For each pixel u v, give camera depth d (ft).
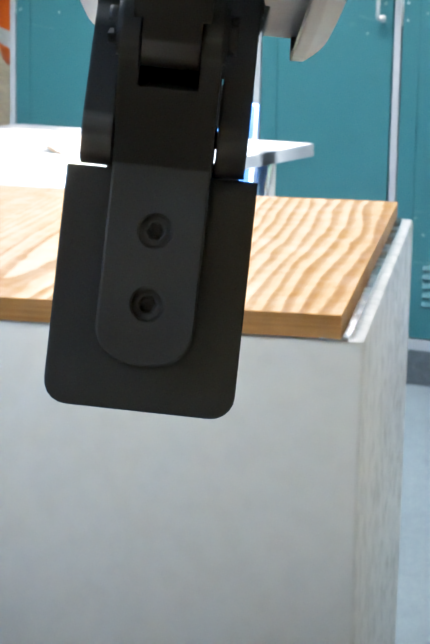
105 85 0.916
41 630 4.988
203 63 0.870
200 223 0.919
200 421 4.802
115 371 0.941
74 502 4.906
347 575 4.799
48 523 4.931
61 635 4.980
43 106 16.298
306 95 14.999
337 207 6.896
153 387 0.941
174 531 4.868
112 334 0.918
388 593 6.626
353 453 4.740
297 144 11.337
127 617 4.935
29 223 6.279
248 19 0.929
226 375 0.941
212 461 4.814
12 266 5.353
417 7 14.408
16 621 4.997
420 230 14.674
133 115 0.897
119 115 0.897
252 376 4.754
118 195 0.919
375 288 5.493
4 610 4.998
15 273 5.230
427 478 12.185
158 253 0.919
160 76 0.890
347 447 4.740
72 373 0.941
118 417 4.842
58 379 0.941
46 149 10.719
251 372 4.753
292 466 4.776
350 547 4.785
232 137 0.910
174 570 4.887
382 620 6.291
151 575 4.901
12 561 4.969
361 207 6.911
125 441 4.850
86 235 0.942
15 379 4.877
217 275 0.942
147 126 0.901
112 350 0.918
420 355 14.941
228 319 0.941
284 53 15.043
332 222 6.468
